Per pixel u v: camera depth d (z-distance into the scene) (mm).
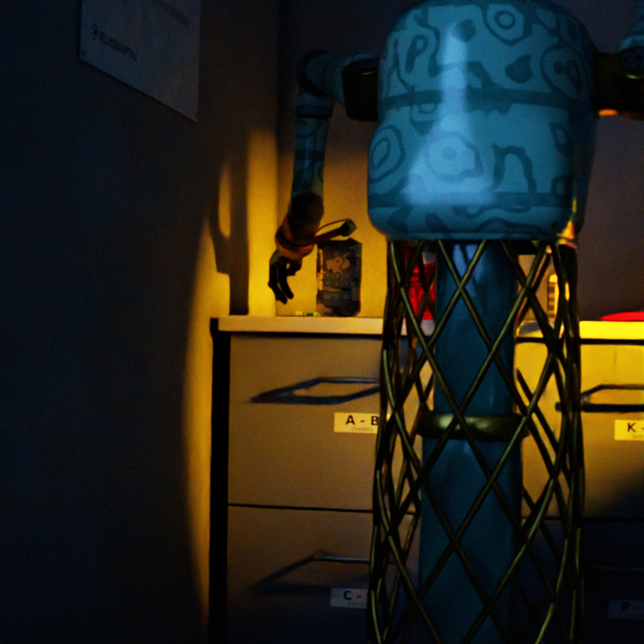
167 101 1909
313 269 2611
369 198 1603
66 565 1562
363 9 2599
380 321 2104
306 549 2137
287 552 2144
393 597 1781
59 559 1540
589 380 2053
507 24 1539
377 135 1596
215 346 2201
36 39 1446
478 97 1534
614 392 2045
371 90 1817
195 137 2064
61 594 1546
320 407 2136
